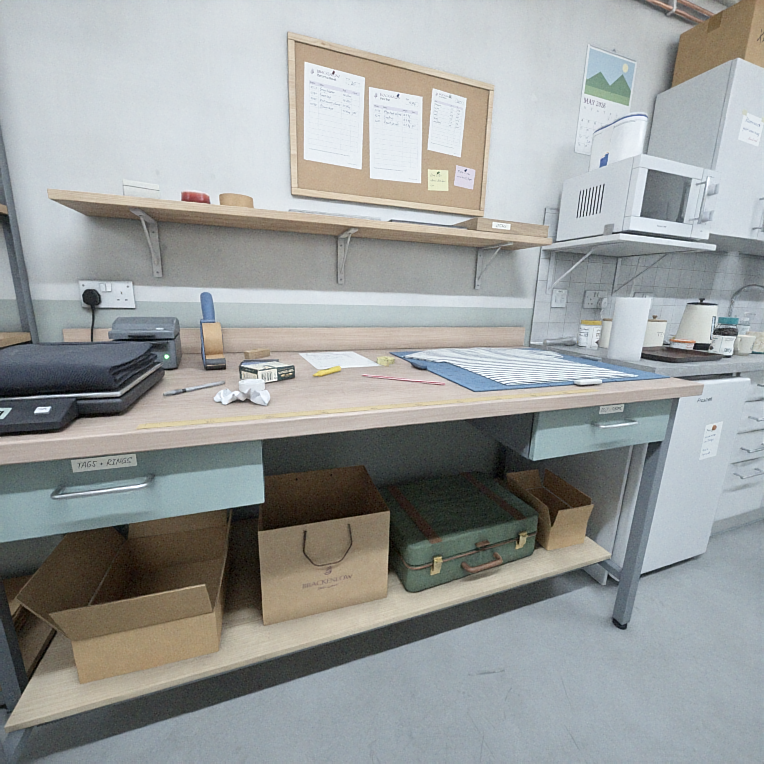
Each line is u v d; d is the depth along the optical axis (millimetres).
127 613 809
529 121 1548
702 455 1440
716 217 1592
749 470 1679
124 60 1072
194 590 826
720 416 1425
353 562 1055
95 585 953
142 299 1221
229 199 1099
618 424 962
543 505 1324
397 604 1097
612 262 1862
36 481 578
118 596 1068
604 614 1341
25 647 1074
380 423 729
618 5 1567
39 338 1150
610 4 1554
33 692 825
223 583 1073
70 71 1038
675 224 1414
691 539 1555
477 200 1536
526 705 1033
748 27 1442
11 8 971
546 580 1497
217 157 1203
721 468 1511
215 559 1249
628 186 1337
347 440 1591
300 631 1000
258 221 1138
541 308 1775
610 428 951
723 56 1520
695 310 1744
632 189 1322
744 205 1637
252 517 1522
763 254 2198
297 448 1522
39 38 1002
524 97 1516
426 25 1328
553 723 990
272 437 662
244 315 1339
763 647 1224
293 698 1033
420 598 1122
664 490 1407
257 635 984
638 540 1201
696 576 1540
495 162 1537
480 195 1535
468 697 1050
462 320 1651
